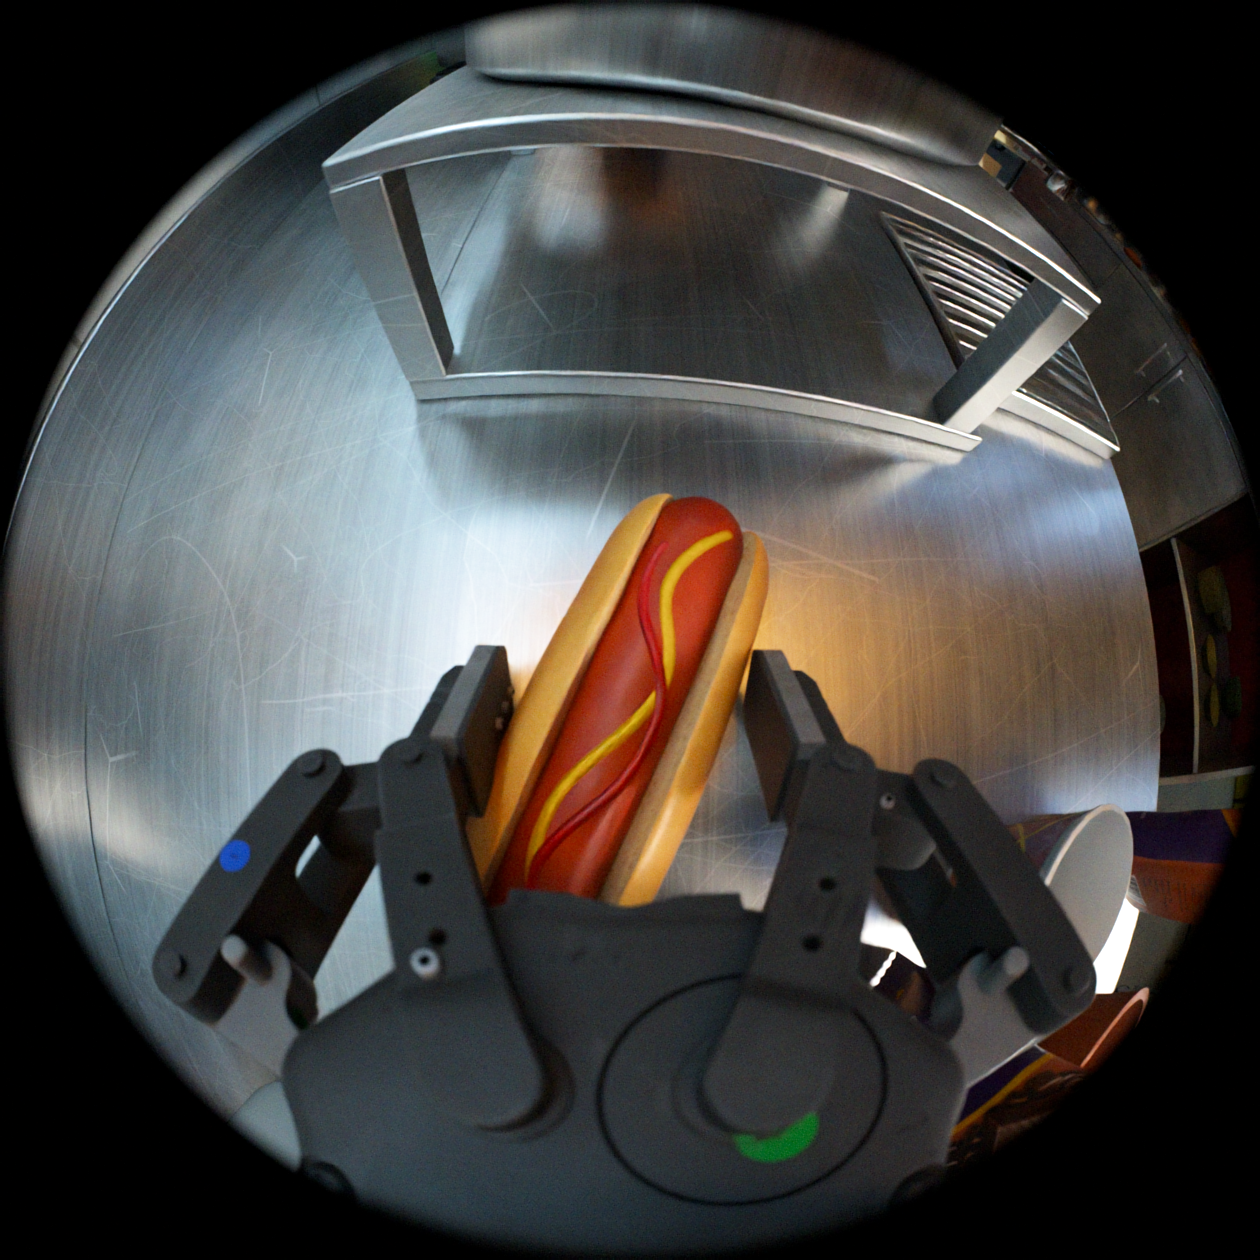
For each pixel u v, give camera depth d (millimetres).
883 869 81
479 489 148
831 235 180
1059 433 178
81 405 86
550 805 102
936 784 73
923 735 142
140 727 121
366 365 157
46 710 86
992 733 144
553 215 168
